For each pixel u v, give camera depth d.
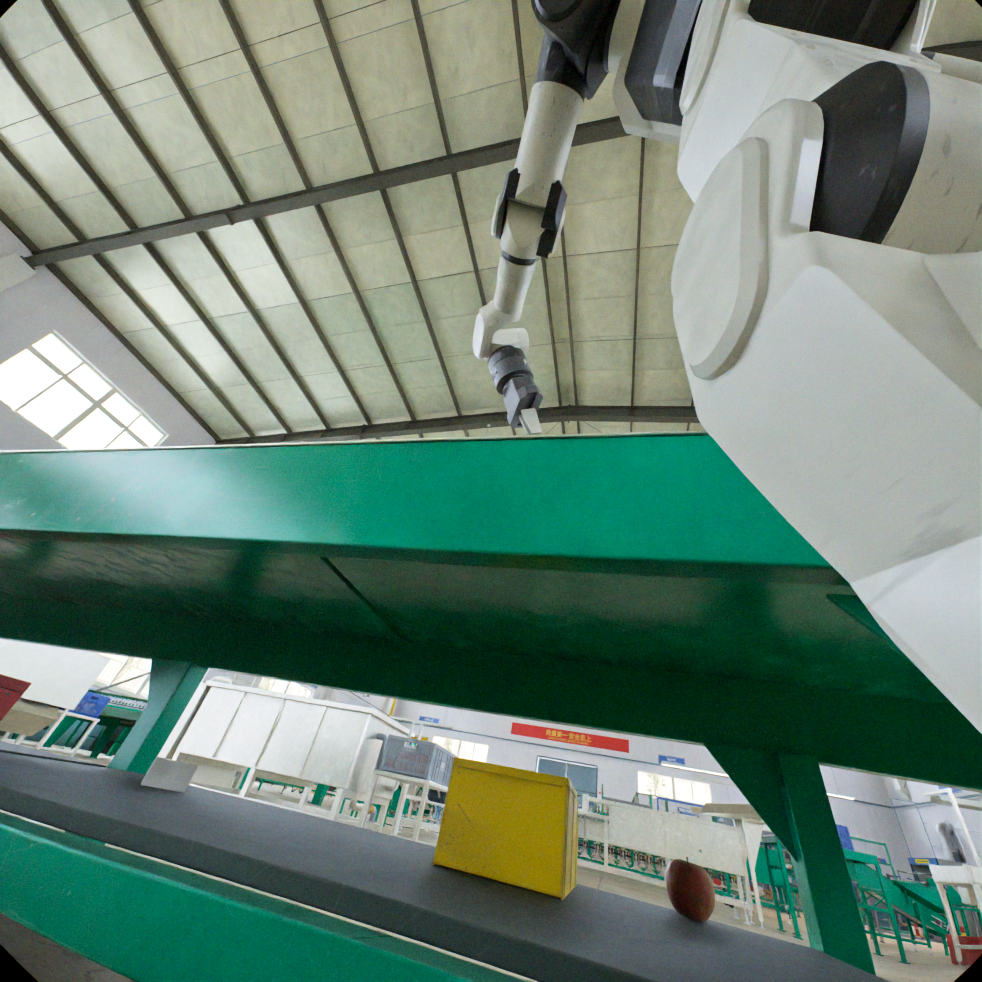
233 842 0.486
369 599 1.174
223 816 0.694
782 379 0.161
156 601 1.598
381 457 0.665
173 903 0.373
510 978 0.330
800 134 0.178
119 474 0.792
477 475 0.596
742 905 4.957
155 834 0.461
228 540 0.619
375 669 1.387
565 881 0.662
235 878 0.420
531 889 0.634
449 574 0.961
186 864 0.437
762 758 1.019
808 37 0.304
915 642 0.123
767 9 0.351
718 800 20.235
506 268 0.815
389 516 0.579
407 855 0.722
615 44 0.631
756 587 0.779
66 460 0.867
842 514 0.147
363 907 0.386
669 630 0.988
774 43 0.298
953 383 0.114
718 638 0.976
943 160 0.161
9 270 9.173
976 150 0.160
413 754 3.156
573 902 0.627
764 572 0.440
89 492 0.772
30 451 0.921
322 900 0.395
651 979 0.327
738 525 0.463
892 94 0.167
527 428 0.894
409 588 1.064
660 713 1.141
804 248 0.151
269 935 0.346
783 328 0.158
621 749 22.343
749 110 0.320
